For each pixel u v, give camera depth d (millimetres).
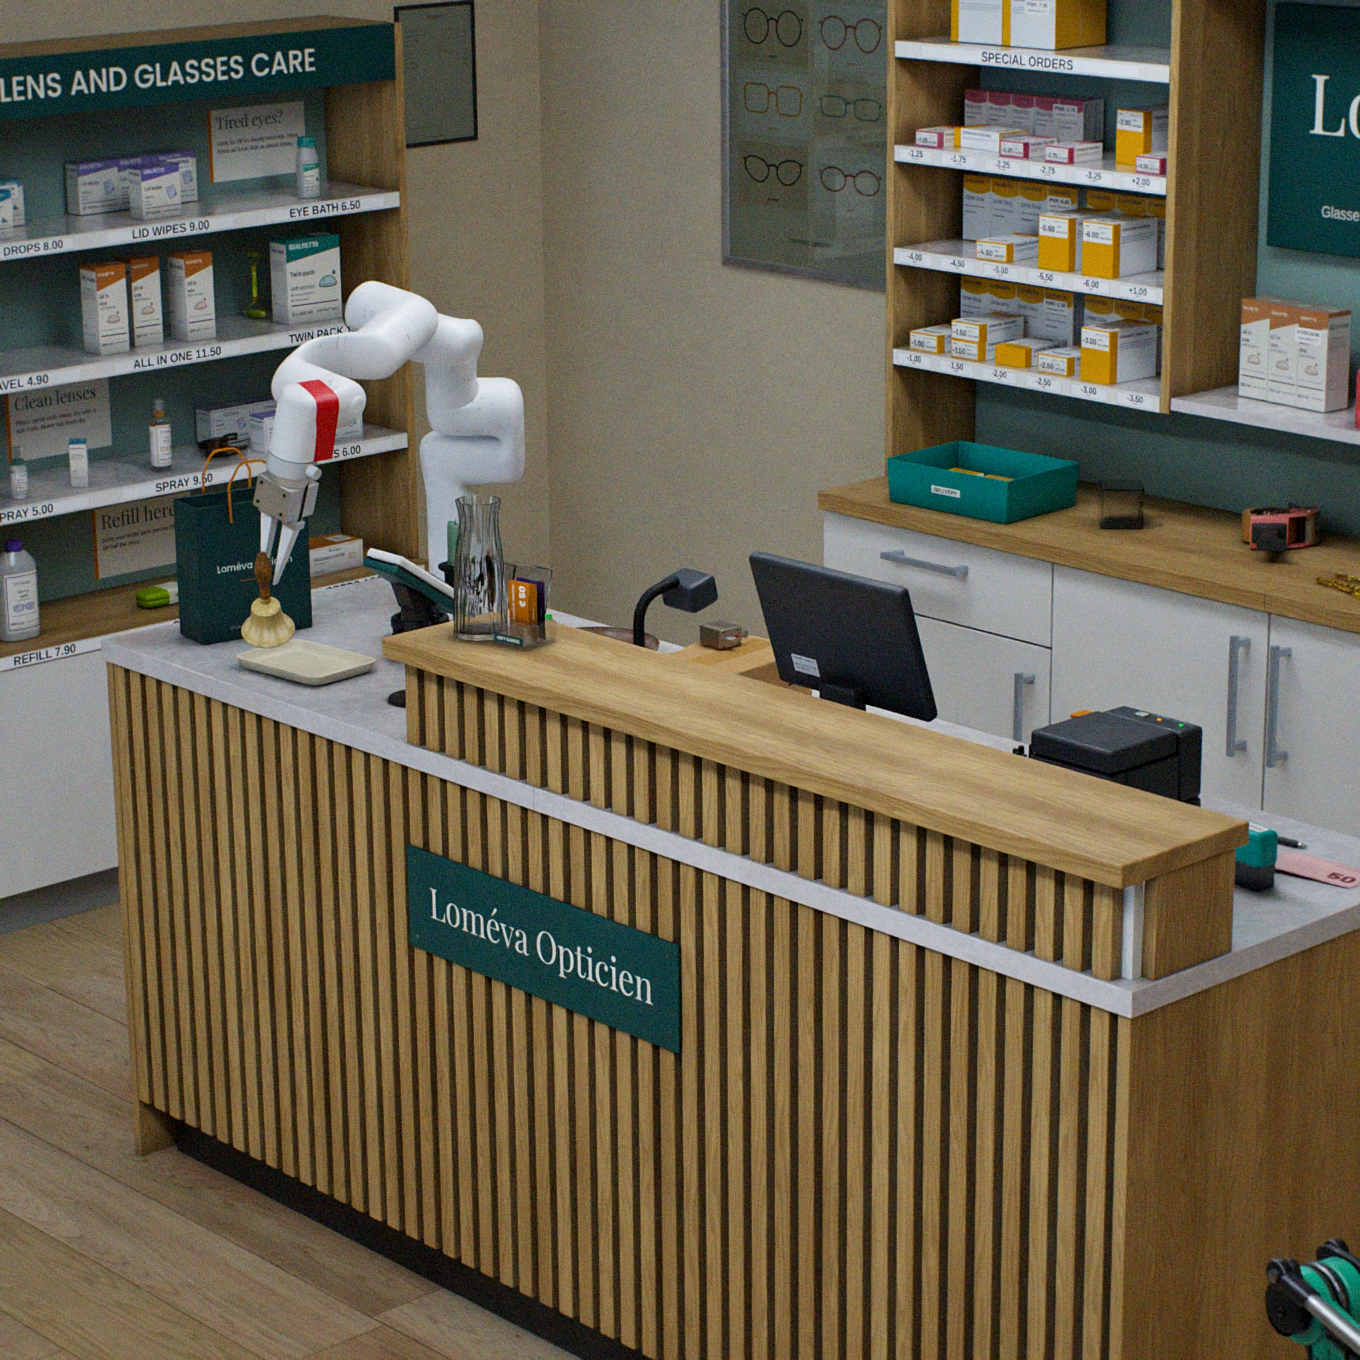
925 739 4536
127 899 5791
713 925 4668
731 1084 4706
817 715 4646
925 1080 4416
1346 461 6318
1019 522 6478
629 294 7729
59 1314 5350
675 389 7678
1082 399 6766
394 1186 5366
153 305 7007
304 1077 5495
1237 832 4185
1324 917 4347
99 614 7069
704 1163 4806
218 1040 5665
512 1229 5160
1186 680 6157
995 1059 4315
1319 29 6137
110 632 6935
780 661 4942
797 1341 4733
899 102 6658
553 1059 5018
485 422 5641
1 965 6818
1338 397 6160
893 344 6782
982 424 6979
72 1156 5926
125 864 5774
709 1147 4769
